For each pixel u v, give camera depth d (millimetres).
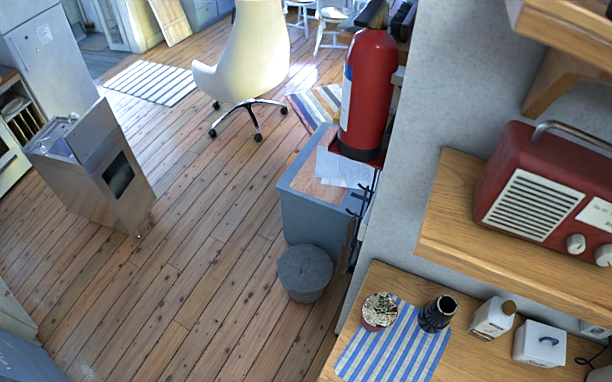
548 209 303
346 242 903
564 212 292
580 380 560
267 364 1446
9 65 1953
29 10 1735
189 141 2482
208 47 3604
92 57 3820
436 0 333
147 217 2020
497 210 341
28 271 1738
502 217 345
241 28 1700
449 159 464
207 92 2142
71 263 1791
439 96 432
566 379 571
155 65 3392
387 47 475
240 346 1505
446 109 441
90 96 2652
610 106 290
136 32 3422
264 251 1852
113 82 3228
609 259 286
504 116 396
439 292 764
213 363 1446
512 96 369
